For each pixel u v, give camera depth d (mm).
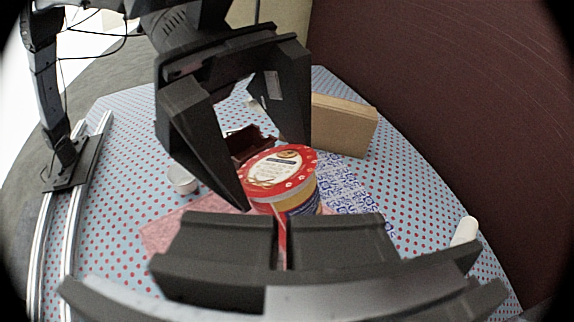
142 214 349
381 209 428
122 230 313
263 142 488
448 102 486
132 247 296
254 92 197
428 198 460
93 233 286
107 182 381
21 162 1074
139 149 471
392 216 416
